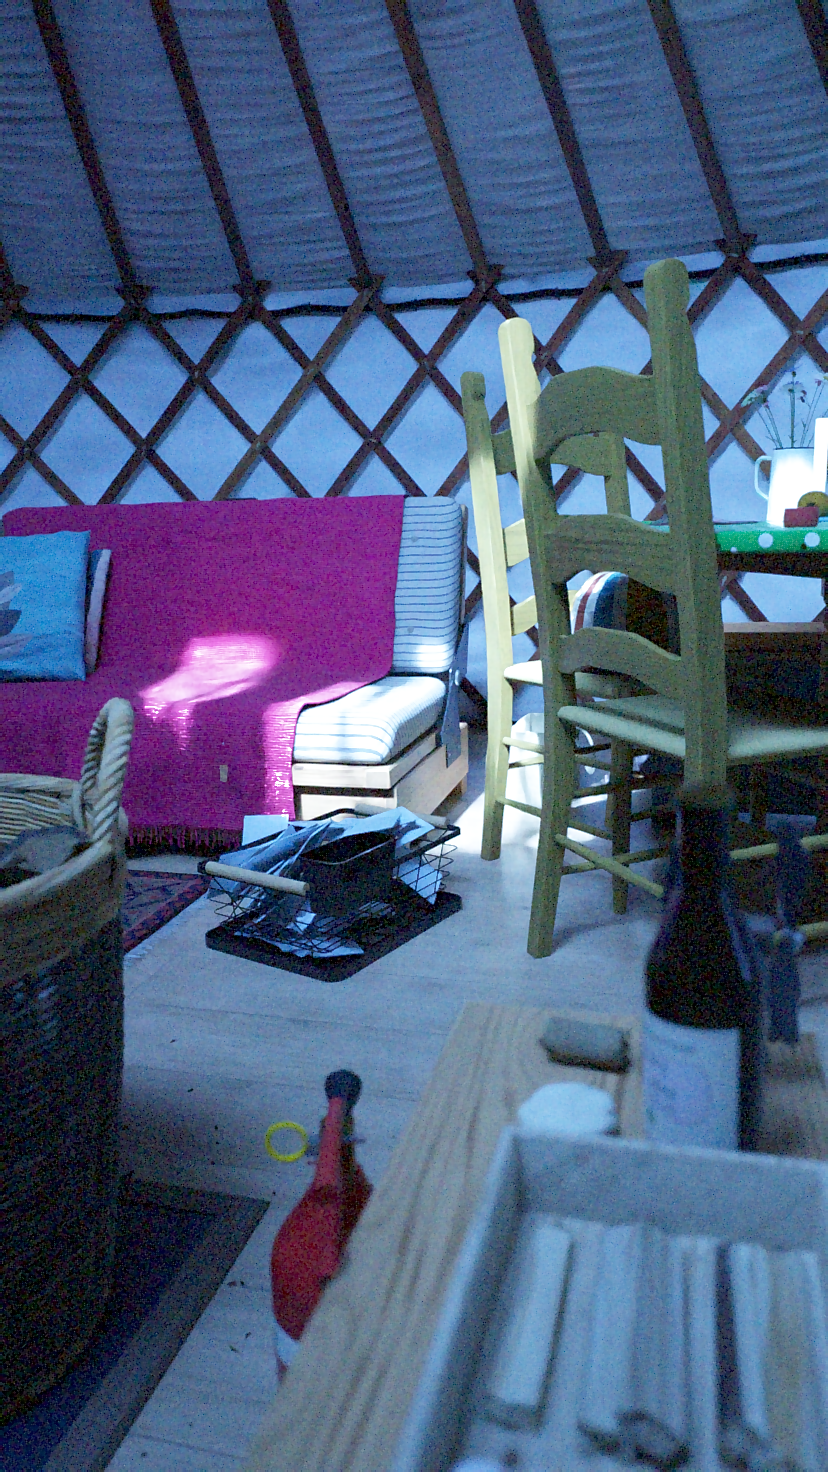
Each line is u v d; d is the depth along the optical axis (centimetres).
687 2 246.2
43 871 86.7
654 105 277.8
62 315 366.7
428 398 370.9
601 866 168.3
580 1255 53.1
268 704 232.4
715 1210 53.6
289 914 193.6
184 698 246.2
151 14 263.8
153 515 300.5
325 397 376.7
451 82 279.3
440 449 374.4
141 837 240.9
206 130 296.6
